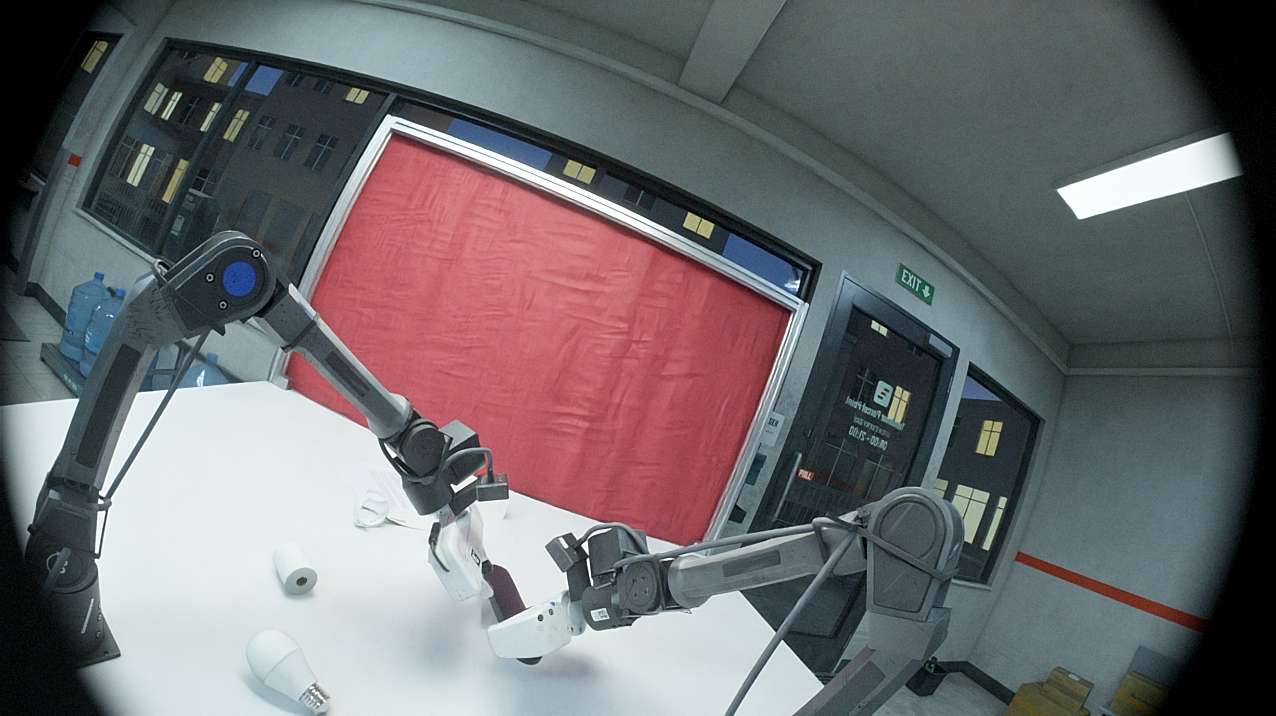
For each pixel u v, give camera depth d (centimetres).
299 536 49.8
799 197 193.8
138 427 42.8
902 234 204.5
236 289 22.3
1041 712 122.2
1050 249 170.6
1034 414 231.2
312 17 153.7
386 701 31.4
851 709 20.7
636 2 156.8
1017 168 140.5
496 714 37.0
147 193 283.0
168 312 18.4
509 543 85.2
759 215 189.8
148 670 16.0
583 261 125.0
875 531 24.1
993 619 214.9
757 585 33.0
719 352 134.0
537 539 93.7
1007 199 162.0
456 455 47.0
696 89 179.5
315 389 107.6
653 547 119.9
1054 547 194.8
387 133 107.4
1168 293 123.4
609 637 63.6
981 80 113.2
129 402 17.6
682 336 131.7
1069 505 196.5
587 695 46.5
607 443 126.9
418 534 70.6
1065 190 127.1
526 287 122.0
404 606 48.9
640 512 128.4
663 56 184.5
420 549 65.9
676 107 184.8
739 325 135.7
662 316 130.1
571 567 46.9
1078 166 114.0
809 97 176.2
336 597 42.8
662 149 183.1
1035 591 193.5
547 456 123.7
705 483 133.3
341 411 110.3
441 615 51.1
